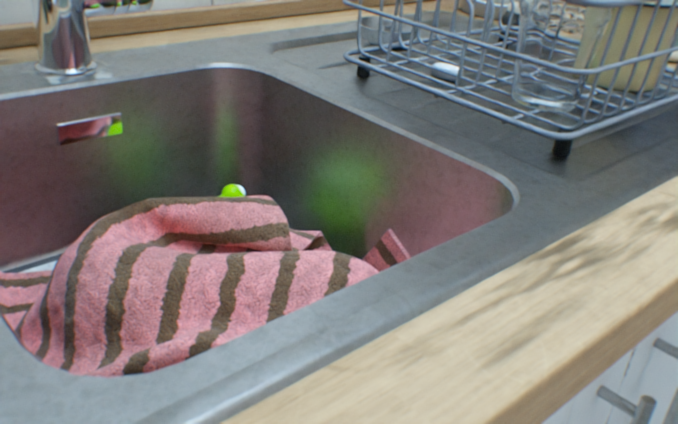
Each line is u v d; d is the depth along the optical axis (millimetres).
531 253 394
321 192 644
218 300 456
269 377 281
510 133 573
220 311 456
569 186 477
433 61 753
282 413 269
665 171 511
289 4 871
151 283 451
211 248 537
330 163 625
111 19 721
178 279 455
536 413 312
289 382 284
